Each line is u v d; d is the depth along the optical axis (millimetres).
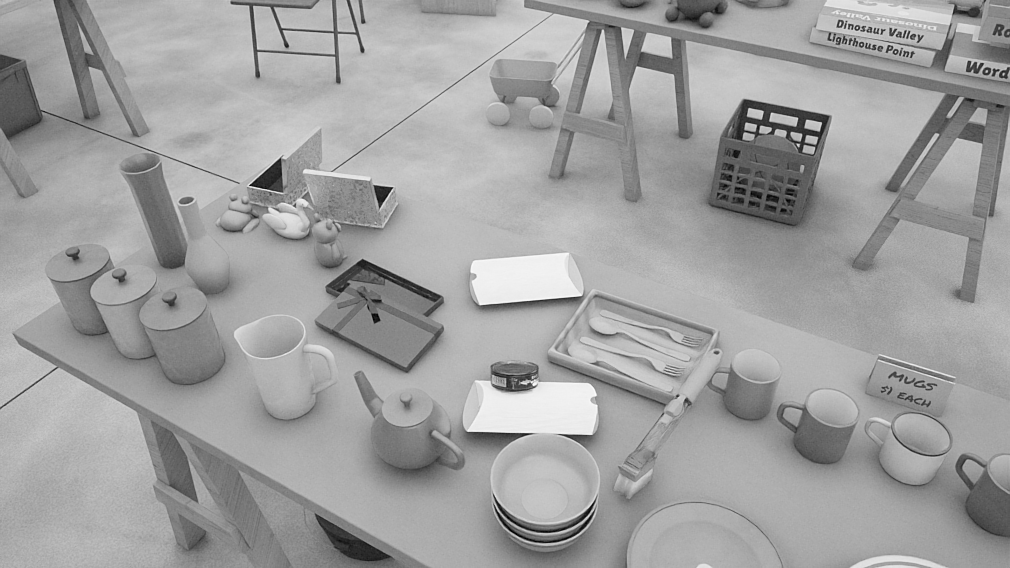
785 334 1496
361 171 3394
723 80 3990
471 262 1681
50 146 3607
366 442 1318
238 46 4420
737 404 1326
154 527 2074
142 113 3834
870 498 1217
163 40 4503
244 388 1416
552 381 1415
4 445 2291
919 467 1202
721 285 2777
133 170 1582
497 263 1631
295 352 1270
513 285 1575
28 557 2014
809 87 3914
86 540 2048
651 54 3479
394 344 1463
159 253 1658
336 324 1507
